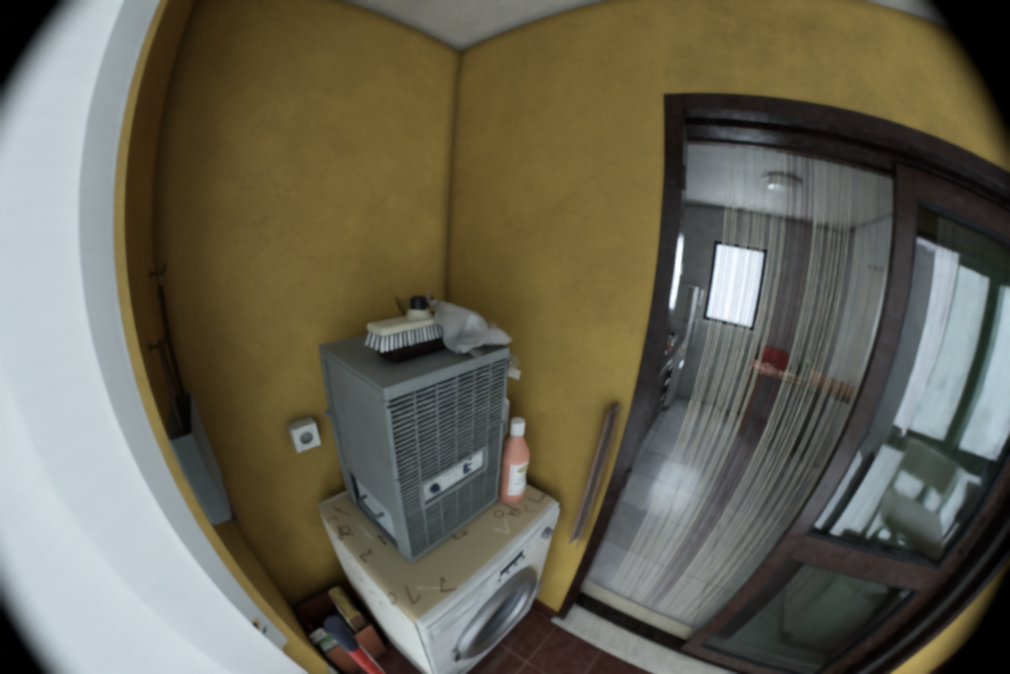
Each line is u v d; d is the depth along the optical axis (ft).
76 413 0.304
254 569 1.939
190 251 1.645
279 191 2.079
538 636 3.574
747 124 1.679
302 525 2.894
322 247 2.546
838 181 3.575
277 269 2.273
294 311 2.492
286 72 1.681
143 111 0.677
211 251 1.783
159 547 0.478
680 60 1.590
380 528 2.553
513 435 2.960
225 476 2.154
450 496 2.471
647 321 2.391
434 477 2.245
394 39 2.239
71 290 0.288
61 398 0.264
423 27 2.326
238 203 1.843
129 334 0.861
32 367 0.189
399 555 2.383
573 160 2.458
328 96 2.061
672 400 11.796
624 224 2.331
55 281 0.238
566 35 2.075
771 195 6.248
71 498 0.246
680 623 3.386
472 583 2.186
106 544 0.307
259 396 2.368
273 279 2.267
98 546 0.281
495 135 2.894
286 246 2.280
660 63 1.700
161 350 1.135
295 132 1.987
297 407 2.695
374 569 2.186
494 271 3.304
